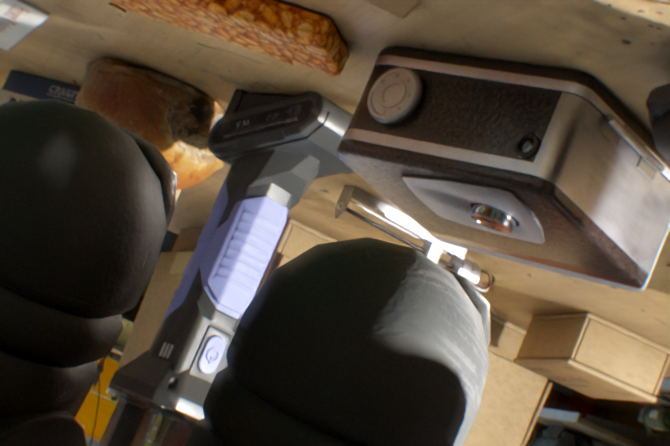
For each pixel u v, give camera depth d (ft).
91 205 0.328
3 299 0.325
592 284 3.109
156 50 2.678
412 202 2.159
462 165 1.926
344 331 0.318
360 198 3.125
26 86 3.348
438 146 1.962
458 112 1.967
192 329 2.517
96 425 23.101
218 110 2.872
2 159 0.326
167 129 2.799
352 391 0.316
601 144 1.915
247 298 2.568
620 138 1.941
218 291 2.537
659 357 3.438
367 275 0.325
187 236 4.730
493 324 4.002
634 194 1.999
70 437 0.353
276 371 0.321
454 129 1.959
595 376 3.403
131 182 0.337
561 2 1.693
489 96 1.947
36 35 2.956
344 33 2.132
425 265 0.334
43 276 0.326
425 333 0.321
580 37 1.774
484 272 3.429
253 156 2.603
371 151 2.027
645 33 1.681
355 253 0.332
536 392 4.011
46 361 0.335
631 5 1.621
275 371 0.322
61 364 0.338
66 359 0.337
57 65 3.154
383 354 0.317
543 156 1.858
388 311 0.320
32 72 3.338
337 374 0.316
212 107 2.859
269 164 2.564
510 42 1.889
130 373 2.554
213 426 0.332
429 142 1.976
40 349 0.331
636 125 1.969
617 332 3.420
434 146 1.966
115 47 2.783
